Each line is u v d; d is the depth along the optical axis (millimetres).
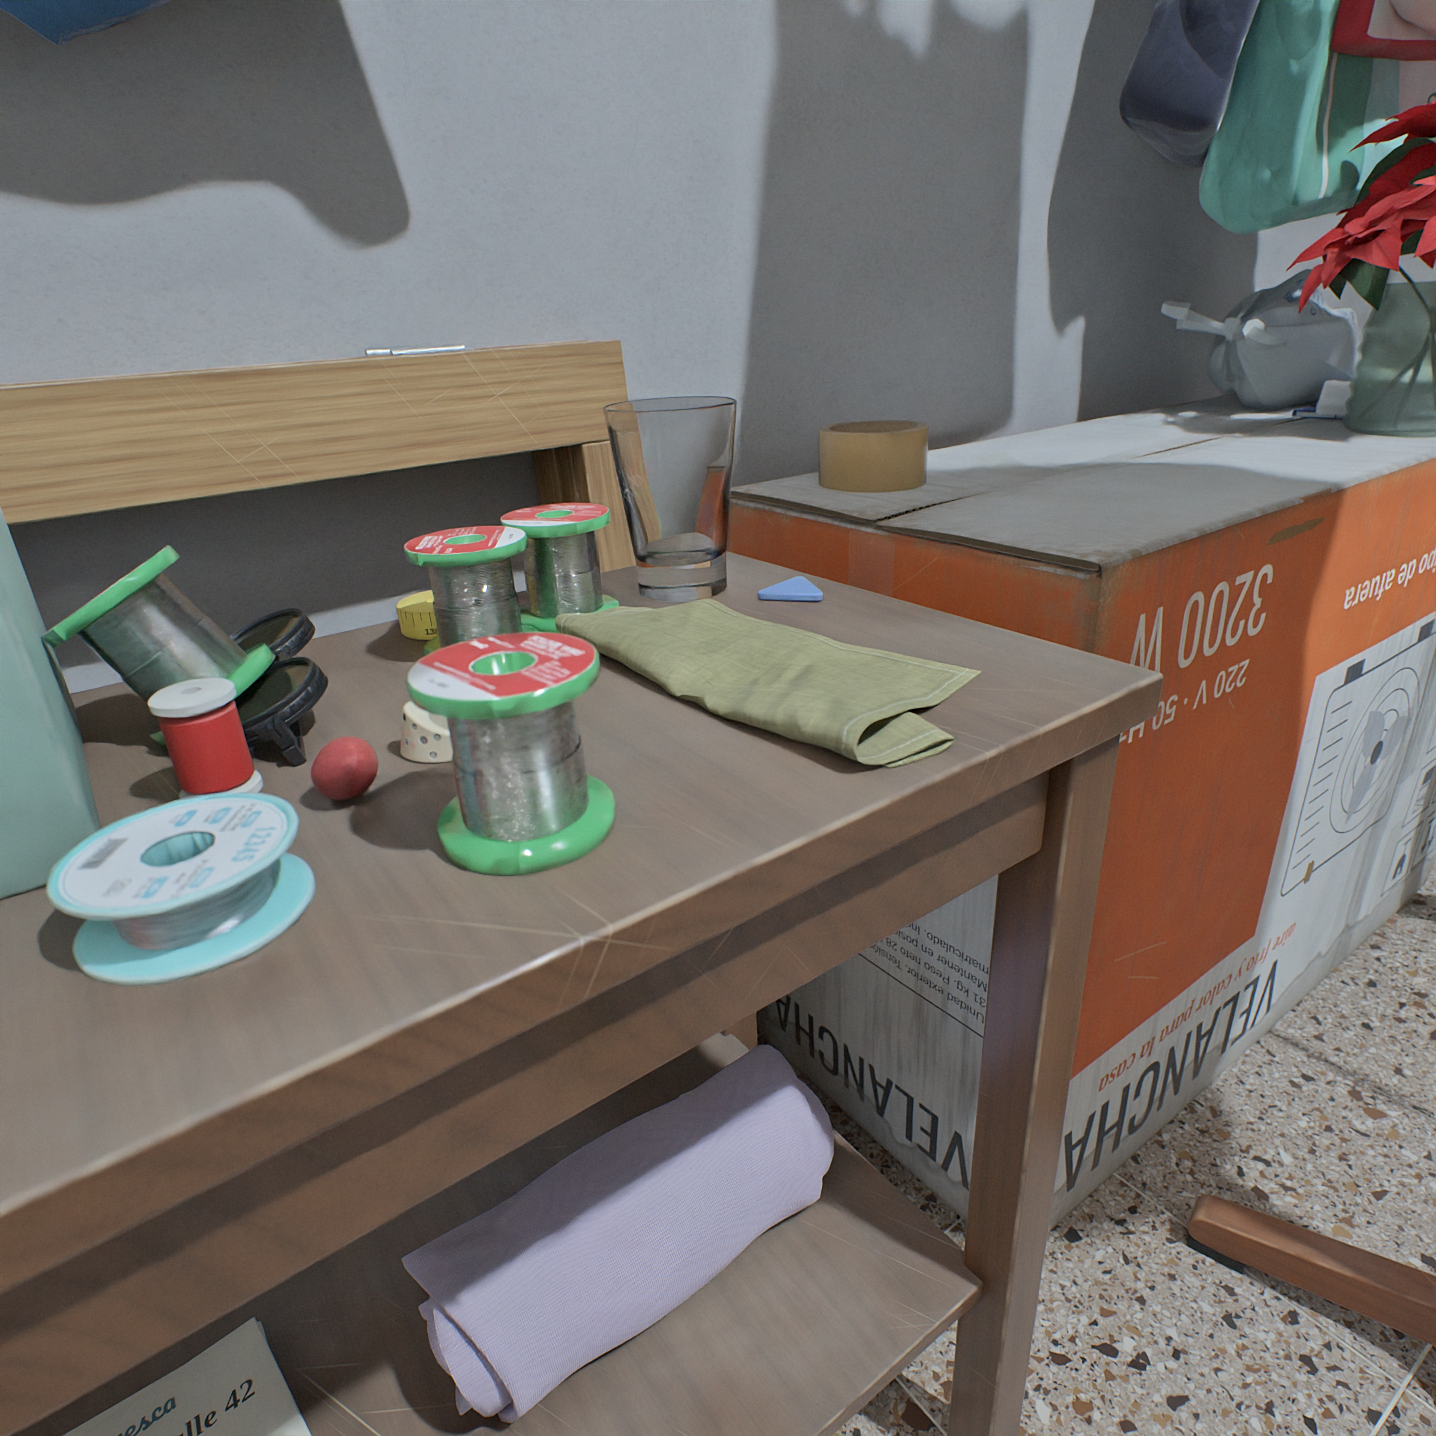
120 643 363
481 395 628
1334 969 1121
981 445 978
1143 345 1198
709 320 811
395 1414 522
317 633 696
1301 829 879
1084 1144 806
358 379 581
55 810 291
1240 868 820
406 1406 525
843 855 313
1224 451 867
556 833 297
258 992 244
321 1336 564
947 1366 731
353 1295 587
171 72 547
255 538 651
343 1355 553
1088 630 563
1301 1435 675
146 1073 219
